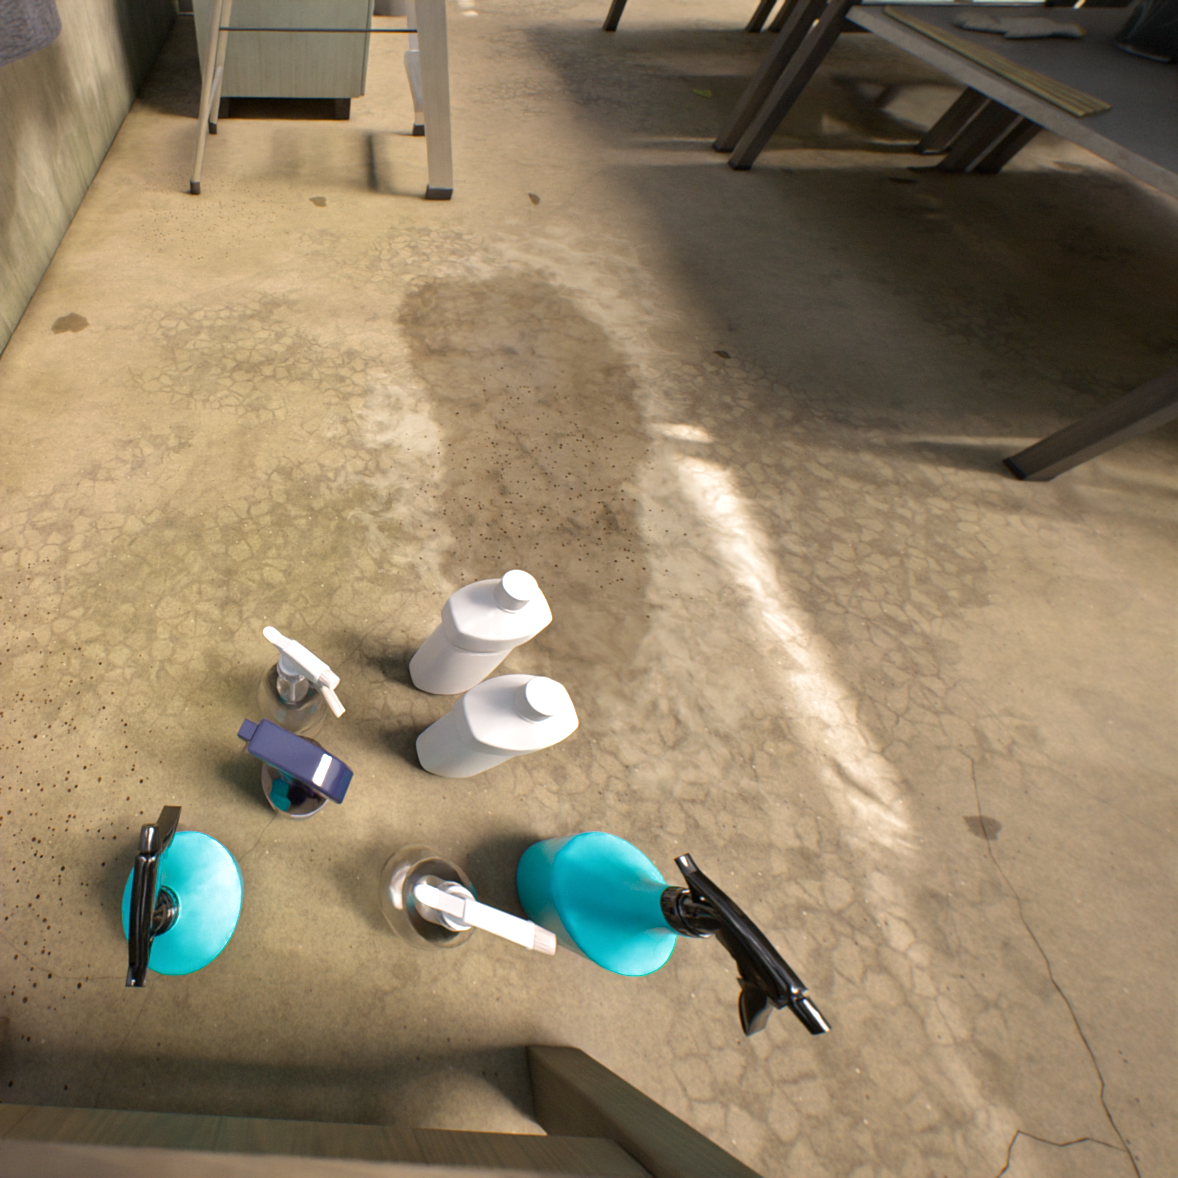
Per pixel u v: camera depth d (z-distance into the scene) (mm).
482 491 825
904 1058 472
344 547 769
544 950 344
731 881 545
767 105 1322
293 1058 473
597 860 448
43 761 611
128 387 959
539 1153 321
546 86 1763
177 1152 308
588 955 430
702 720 634
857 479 836
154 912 337
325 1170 303
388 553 764
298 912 532
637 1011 490
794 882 545
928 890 541
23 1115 338
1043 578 738
